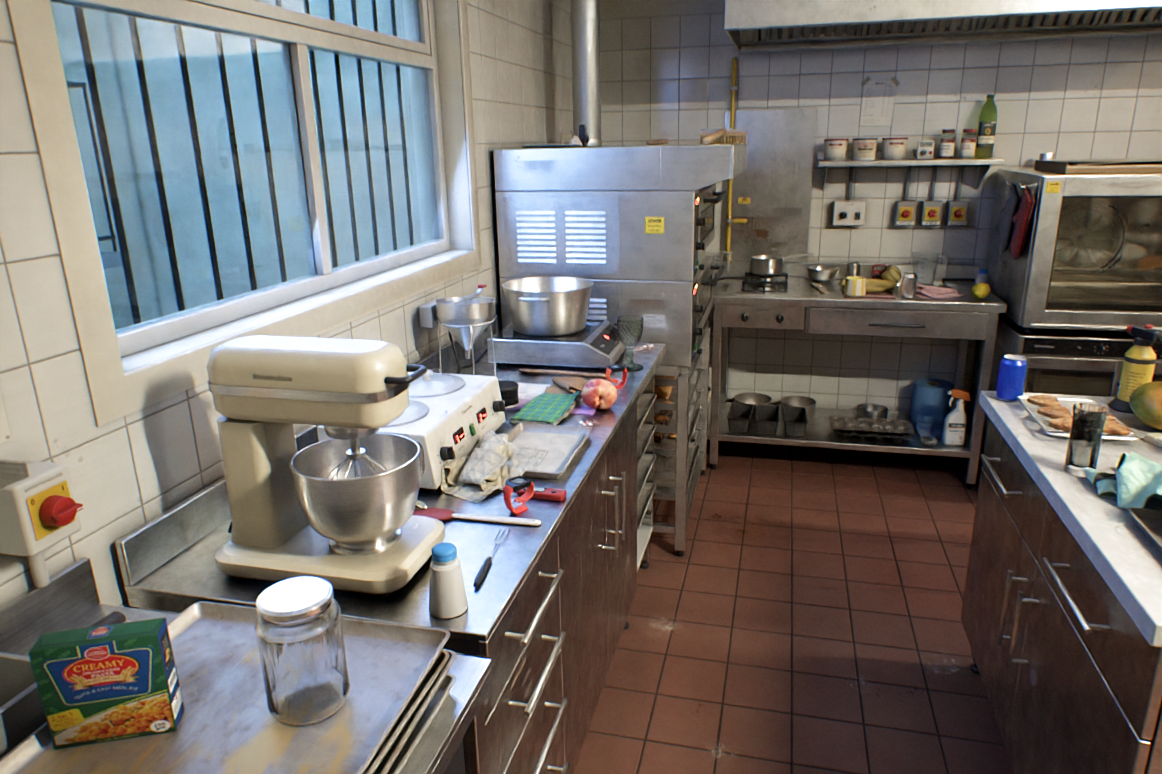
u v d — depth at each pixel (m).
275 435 1.370
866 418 4.045
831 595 2.921
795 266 4.197
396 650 1.068
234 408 1.312
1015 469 2.014
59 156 1.200
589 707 2.051
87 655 0.879
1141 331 2.063
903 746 2.192
